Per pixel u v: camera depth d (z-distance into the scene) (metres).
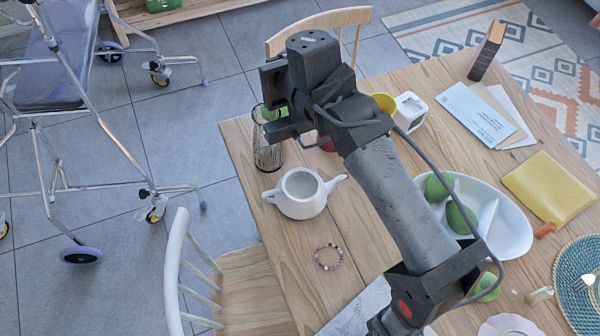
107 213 1.839
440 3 2.618
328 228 1.029
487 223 1.001
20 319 1.605
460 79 1.293
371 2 2.611
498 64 1.331
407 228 0.501
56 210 1.839
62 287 1.671
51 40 1.124
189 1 2.416
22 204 1.849
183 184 1.670
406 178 0.518
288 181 1.074
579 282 0.969
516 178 1.097
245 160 1.121
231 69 2.292
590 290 0.965
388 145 0.524
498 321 0.915
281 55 0.663
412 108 1.144
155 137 2.050
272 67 0.641
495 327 0.906
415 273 0.509
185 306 1.648
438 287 0.475
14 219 1.812
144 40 2.385
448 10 2.587
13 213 1.826
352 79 0.561
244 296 1.234
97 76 2.238
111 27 2.433
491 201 1.045
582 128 2.149
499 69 1.320
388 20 2.524
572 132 2.134
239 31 2.445
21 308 1.626
